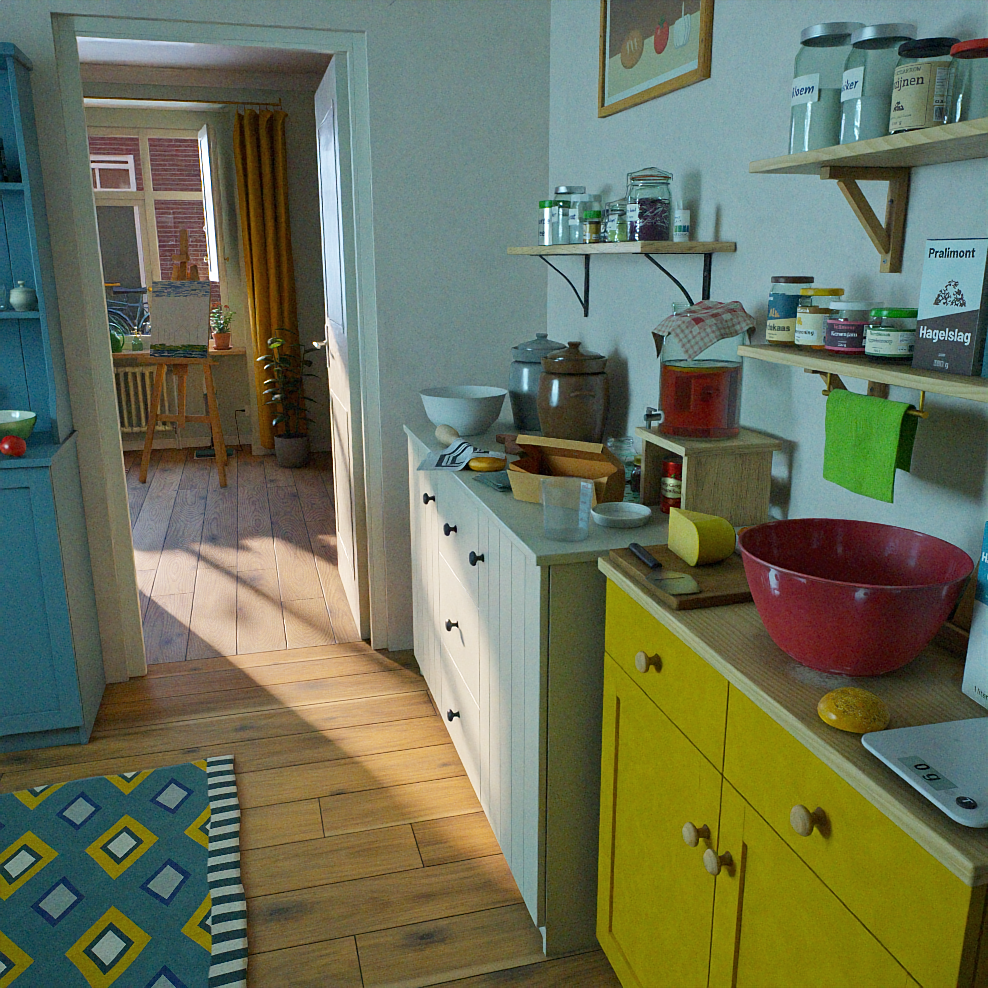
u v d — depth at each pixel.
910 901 0.899
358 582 3.378
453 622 2.391
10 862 2.168
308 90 6.180
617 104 2.430
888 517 1.538
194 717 2.863
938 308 1.192
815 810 1.040
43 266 2.589
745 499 1.789
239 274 6.788
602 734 1.705
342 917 1.990
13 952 1.886
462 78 2.912
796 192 1.724
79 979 1.814
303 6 2.742
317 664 3.233
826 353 1.431
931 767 0.915
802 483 1.772
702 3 1.966
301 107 6.206
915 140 1.133
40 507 2.490
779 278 1.505
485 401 2.661
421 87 2.887
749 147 1.868
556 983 1.807
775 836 1.136
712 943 1.325
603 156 2.602
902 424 1.307
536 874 1.823
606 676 1.663
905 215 1.448
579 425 2.508
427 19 2.842
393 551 3.247
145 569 4.235
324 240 3.699
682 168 2.152
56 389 2.642
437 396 2.855
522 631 1.794
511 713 1.924
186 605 3.791
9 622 2.551
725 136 1.955
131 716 2.871
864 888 0.969
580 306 2.863
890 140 1.176
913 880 0.892
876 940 0.957
